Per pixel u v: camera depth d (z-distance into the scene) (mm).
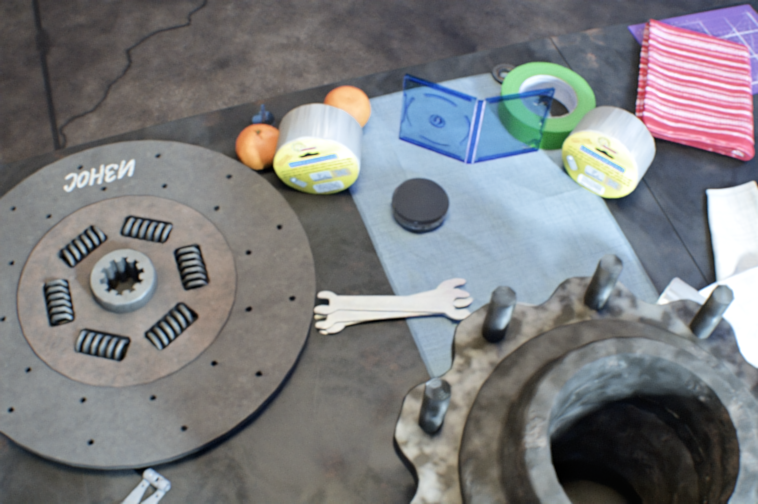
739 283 1052
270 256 1030
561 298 823
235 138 1158
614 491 916
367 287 1042
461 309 1031
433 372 984
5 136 2240
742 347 1020
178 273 1008
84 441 890
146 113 2304
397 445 736
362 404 959
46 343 948
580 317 812
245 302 994
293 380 971
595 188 1128
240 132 1164
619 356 724
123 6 2538
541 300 1043
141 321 971
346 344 999
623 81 1259
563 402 737
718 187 1158
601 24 2598
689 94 1234
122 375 933
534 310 814
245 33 2491
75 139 2244
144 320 972
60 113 2292
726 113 1216
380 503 898
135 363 942
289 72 2411
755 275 1055
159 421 908
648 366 729
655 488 823
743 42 1325
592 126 1075
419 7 2589
